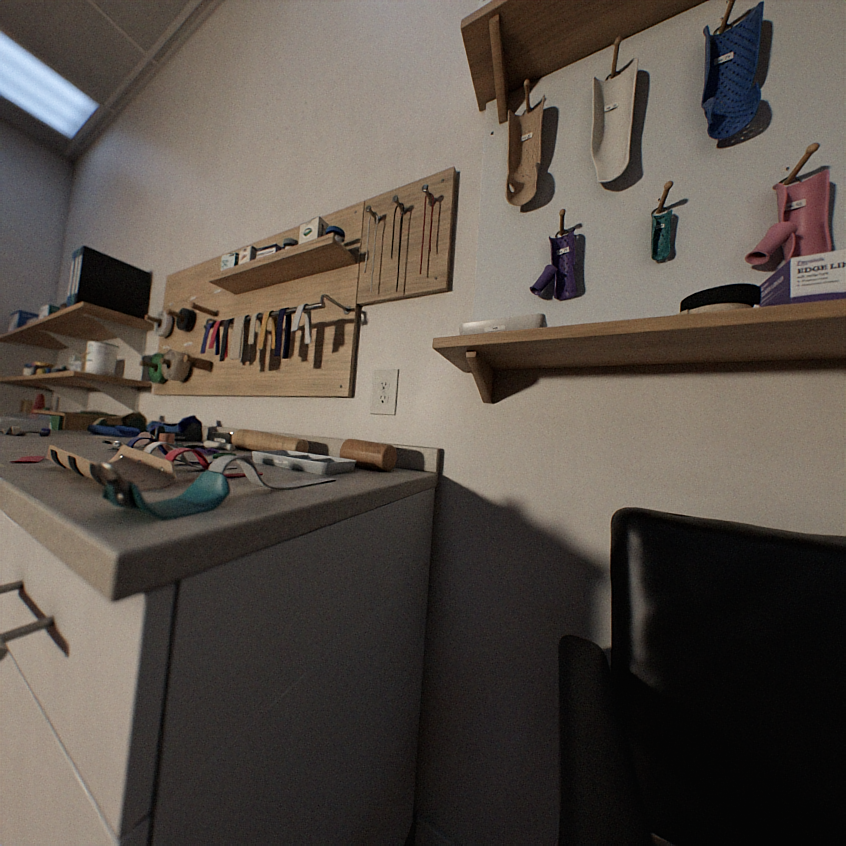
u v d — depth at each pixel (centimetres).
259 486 41.4
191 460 61.1
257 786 29.3
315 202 99.7
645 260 53.9
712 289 39.2
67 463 39.4
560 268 60.2
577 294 58.7
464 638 65.6
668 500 51.1
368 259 84.2
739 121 47.5
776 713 32.5
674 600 38.5
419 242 76.6
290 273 94.5
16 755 30.5
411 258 77.4
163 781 21.9
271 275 96.7
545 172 63.4
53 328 161.6
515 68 64.3
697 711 34.9
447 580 68.4
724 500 47.9
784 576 35.6
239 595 26.7
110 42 160.2
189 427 106.0
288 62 112.9
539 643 58.7
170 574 21.6
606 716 29.6
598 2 53.9
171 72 163.4
